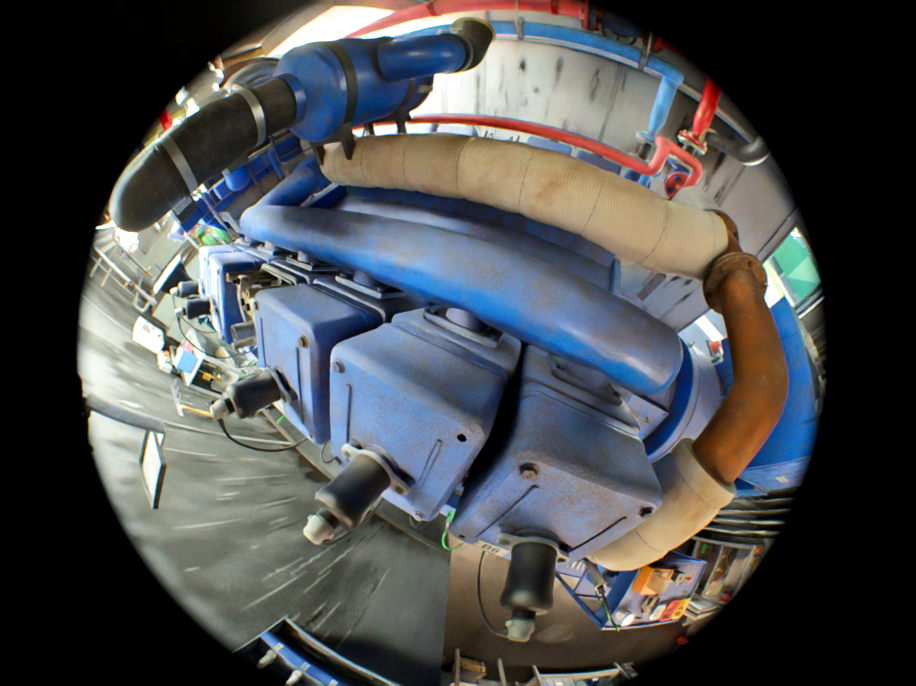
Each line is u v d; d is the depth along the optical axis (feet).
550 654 2.068
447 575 3.012
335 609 1.227
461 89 3.135
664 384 0.743
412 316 1.145
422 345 0.922
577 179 1.056
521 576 0.473
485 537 0.756
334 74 0.689
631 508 0.475
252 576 0.957
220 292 1.172
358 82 0.879
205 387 3.610
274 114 0.721
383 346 0.807
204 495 1.383
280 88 0.584
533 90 2.610
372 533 3.431
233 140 0.599
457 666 1.837
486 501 0.674
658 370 0.735
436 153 1.304
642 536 0.688
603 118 2.448
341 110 1.028
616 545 0.796
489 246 0.970
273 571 1.237
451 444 0.644
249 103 0.486
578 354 0.906
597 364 0.886
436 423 0.639
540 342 0.982
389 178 1.639
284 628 0.571
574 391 0.923
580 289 0.839
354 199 3.225
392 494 0.884
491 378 0.848
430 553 3.656
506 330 1.057
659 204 0.887
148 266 3.126
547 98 2.657
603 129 2.666
